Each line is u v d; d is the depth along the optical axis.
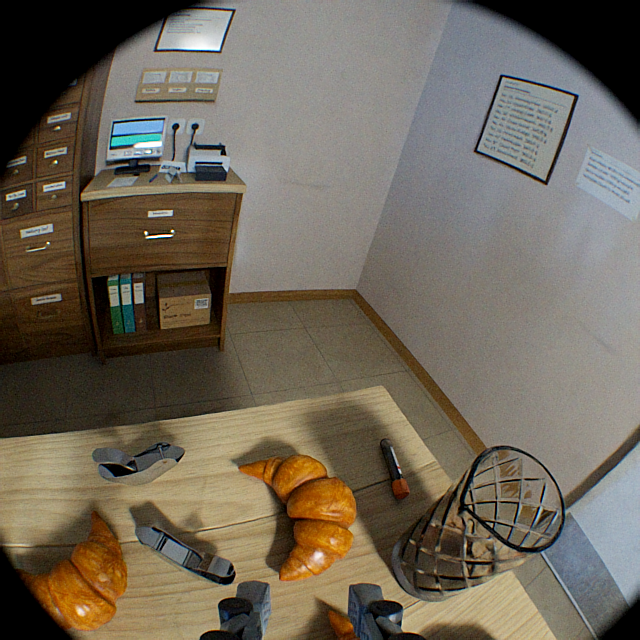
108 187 0.937
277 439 0.381
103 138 1.047
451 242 1.623
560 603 0.993
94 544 0.192
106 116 0.976
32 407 1.087
